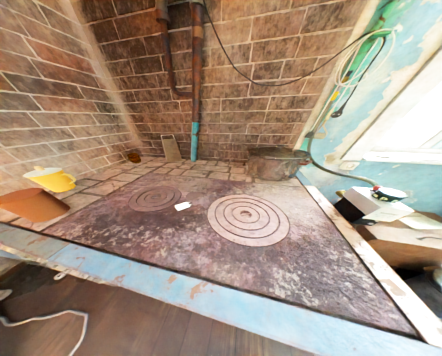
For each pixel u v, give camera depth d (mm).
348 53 440
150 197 518
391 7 368
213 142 856
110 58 643
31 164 521
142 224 386
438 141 714
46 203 387
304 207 450
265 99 621
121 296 731
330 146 706
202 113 735
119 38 583
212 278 254
